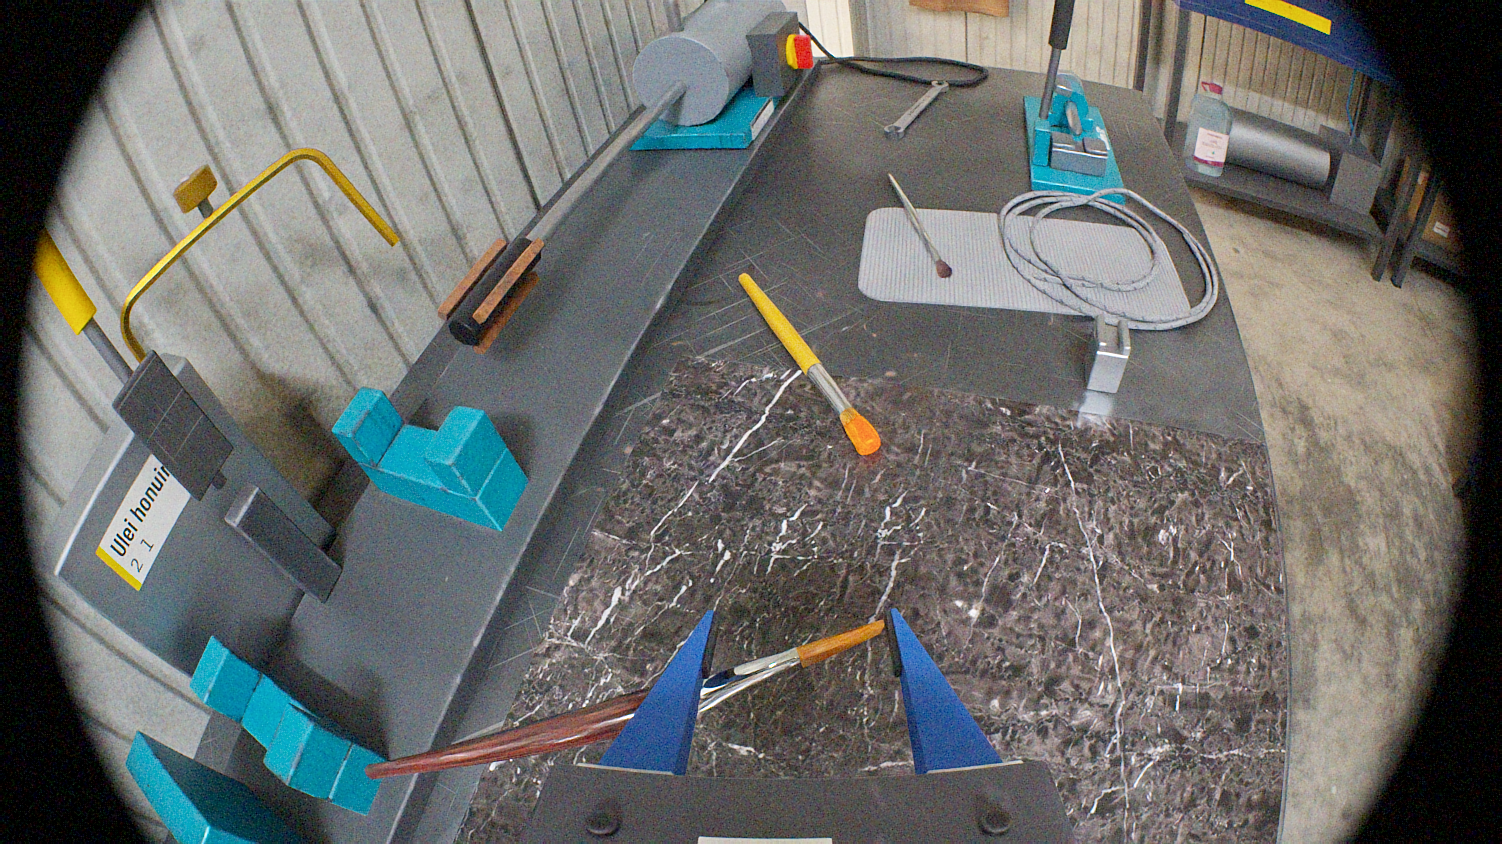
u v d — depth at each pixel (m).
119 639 0.271
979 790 0.105
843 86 0.790
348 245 0.469
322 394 0.469
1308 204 1.638
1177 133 1.986
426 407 0.474
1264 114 1.857
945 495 0.382
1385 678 0.835
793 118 0.738
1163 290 0.465
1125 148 0.625
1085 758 0.267
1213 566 0.315
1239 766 0.236
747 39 0.647
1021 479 0.379
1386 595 0.953
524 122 0.655
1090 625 0.312
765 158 0.677
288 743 0.233
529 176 0.687
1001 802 0.101
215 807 0.200
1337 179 1.562
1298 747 0.837
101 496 0.218
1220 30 1.701
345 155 0.441
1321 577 1.049
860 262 0.532
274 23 0.326
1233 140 1.700
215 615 0.301
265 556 0.322
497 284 0.416
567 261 0.567
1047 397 0.418
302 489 0.457
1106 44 1.989
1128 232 0.519
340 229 0.456
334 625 0.356
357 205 0.327
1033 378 0.430
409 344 0.563
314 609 0.365
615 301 0.517
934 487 0.386
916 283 0.506
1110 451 0.380
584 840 0.098
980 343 0.458
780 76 0.673
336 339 0.476
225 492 0.311
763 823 0.103
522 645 0.358
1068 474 0.375
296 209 0.407
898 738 0.295
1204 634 0.291
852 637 0.196
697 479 0.416
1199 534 0.330
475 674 0.340
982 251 0.522
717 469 0.419
